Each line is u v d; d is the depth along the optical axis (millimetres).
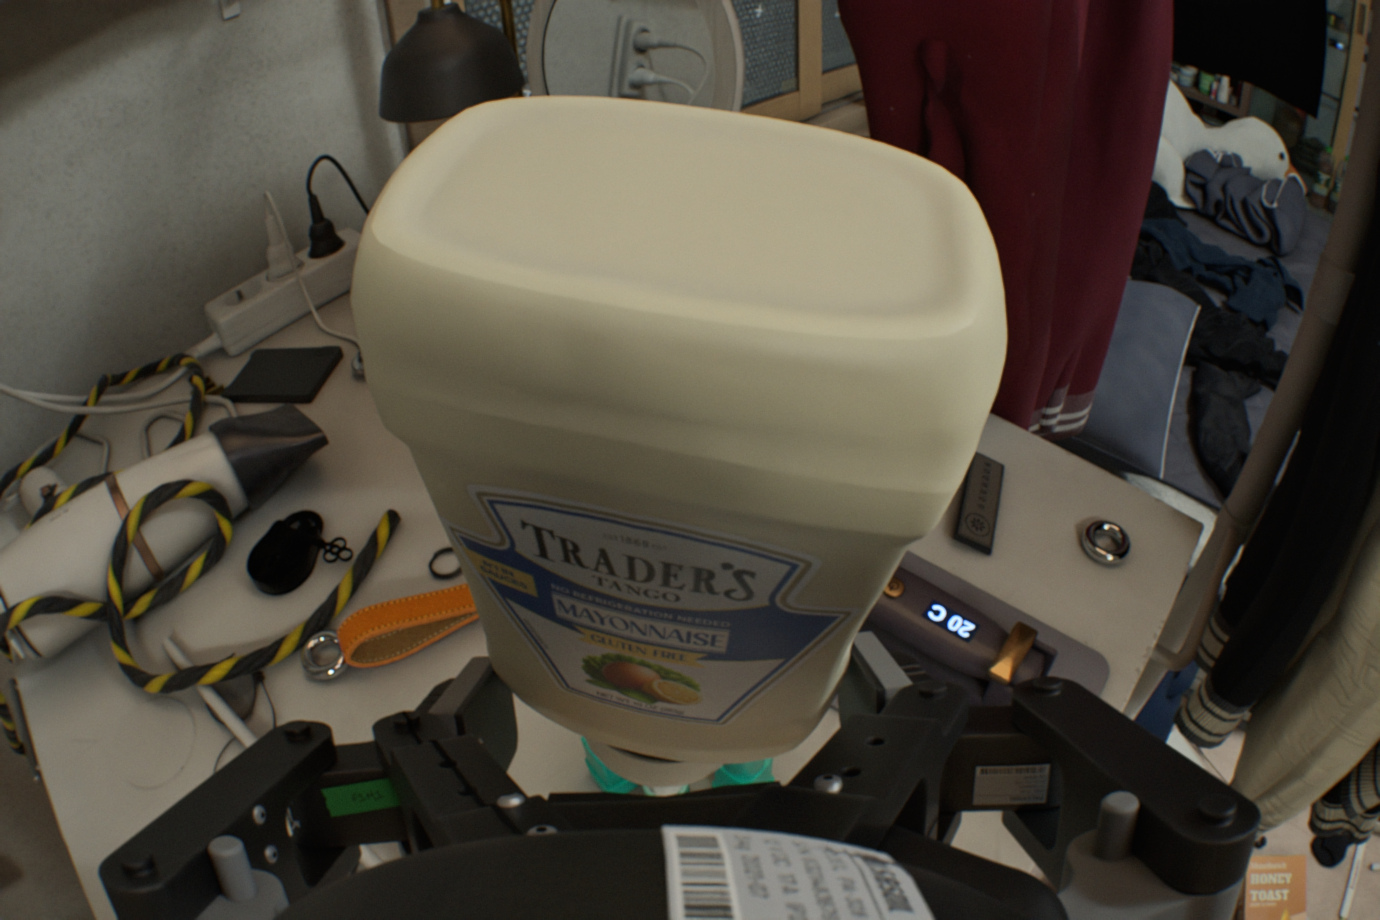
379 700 375
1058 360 700
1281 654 338
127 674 363
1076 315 671
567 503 89
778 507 78
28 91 433
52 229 511
